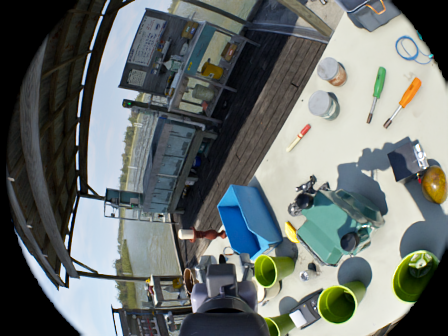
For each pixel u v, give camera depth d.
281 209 0.735
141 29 2.357
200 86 2.932
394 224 0.368
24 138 0.981
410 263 0.293
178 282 3.159
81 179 3.701
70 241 2.910
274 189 0.785
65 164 2.811
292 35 2.051
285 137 0.773
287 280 0.633
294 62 1.979
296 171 0.701
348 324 0.377
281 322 0.508
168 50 2.758
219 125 3.350
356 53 0.503
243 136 2.668
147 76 2.907
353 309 0.350
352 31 0.506
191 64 2.514
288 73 2.051
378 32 0.414
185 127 3.031
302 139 0.696
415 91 0.325
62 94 2.048
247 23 2.891
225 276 0.133
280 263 0.588
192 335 0.079
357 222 0.293
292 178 0.713
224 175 2.960
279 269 0.565
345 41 0.538
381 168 0.429
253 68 2.697
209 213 3.194
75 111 2.890
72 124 2.867
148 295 2.912
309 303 0.486
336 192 0.418
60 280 1.987
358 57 0.498
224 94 3.384
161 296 2.641
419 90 0.324
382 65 0.423
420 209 0.311
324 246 0.334
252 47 2.810
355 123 0.514
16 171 0.941
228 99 3.219
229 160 2.890
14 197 0.981
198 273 0.200
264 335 0.080
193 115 3.037
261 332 0.082
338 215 0.329
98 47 2.347
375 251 0.396
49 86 1.546
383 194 0.414
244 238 0.808
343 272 0.462
